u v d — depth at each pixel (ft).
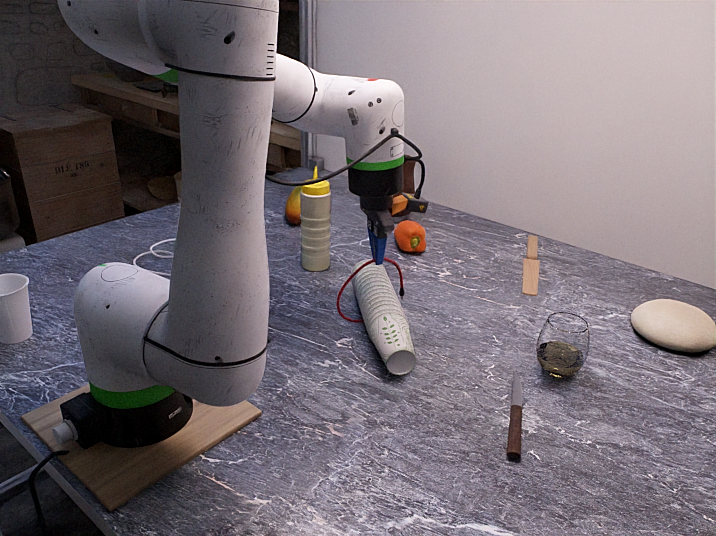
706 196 4.516
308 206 4.493
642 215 4.867
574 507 2.755
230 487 2.795
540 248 5.270
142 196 12.183
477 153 5.664
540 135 5.203
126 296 2.640
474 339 3.961
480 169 5.700
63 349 3.718
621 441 3.149
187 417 3.115
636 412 3.359
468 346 3.886
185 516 2.643
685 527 2.675
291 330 3.988
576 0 4.654
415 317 4.182
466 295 4.482
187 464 2.913
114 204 11.245
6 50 10.666
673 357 3.848
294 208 5.397
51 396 3.324
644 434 3.202
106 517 2.626
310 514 2.674
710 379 3.653
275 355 3.732
